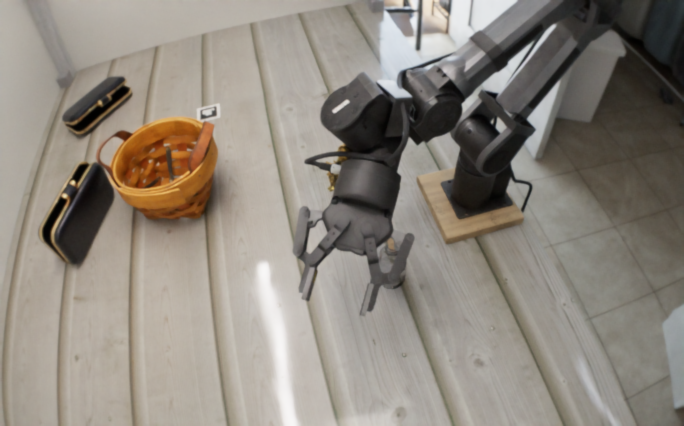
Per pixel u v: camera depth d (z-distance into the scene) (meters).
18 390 0.524
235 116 0.907
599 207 1.707
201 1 1.089
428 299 0.621
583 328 0.571
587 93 1.913
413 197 0.743
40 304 0.630
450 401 0.524
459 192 0.679
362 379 0.551
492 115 0.634
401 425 0.509
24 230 0.737
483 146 0.585
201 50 1.101
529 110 0.568
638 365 1.262
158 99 0.971
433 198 0.717
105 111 0.931
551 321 0.584
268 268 0.667
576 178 1.815
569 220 1.675
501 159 0.594
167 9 1.074
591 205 1.716
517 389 0.526
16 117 0.807
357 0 1.215
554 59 0.521
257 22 1.179
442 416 0.512
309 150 0.828
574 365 0.538
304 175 0.787
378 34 1.094
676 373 1.179
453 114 0.498
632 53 2.491
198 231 0.718
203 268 0.671
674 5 1.821
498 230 0.690
